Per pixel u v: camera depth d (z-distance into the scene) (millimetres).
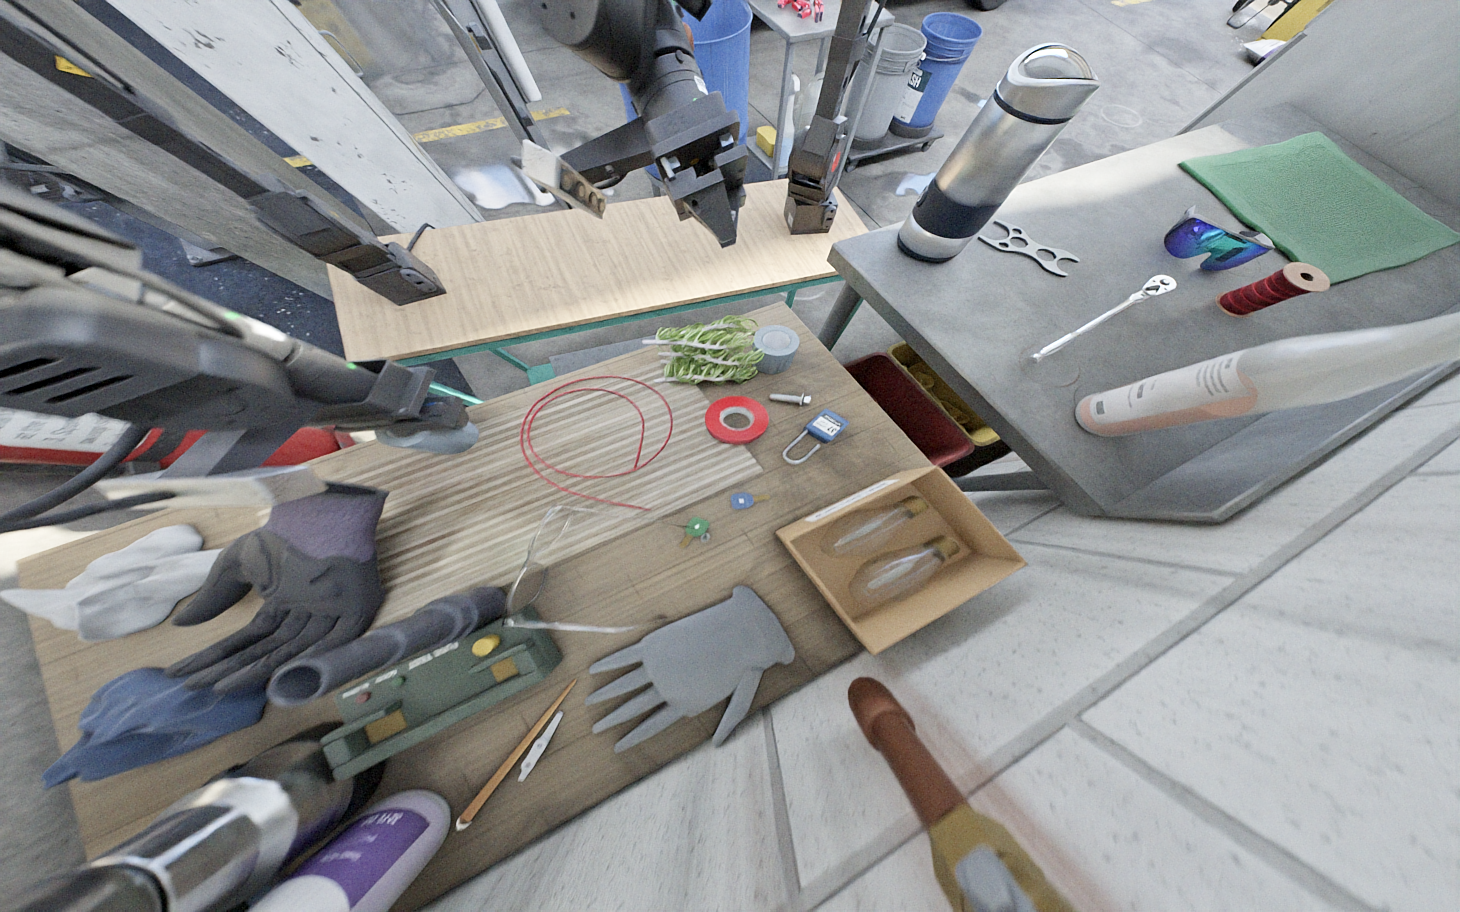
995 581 264
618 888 191
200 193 831
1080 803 140
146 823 235
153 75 858
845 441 358
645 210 657
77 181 1038
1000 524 445
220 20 697
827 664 295
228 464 175
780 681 289
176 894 164
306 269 1075
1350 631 158
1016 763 165
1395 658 142
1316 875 101
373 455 318
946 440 857
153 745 231
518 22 1877
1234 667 164
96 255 123
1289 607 181
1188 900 107
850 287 466
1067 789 147
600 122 1694
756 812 199
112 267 127
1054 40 2234
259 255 993
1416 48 491
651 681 282
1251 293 404
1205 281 439
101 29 805
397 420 251
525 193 1526
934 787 136
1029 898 94
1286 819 114
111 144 714
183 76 1579
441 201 1154
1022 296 409
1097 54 2223
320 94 838
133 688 241
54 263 125
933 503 333
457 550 298
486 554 298
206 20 691
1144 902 110
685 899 170
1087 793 142
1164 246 453
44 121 659
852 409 369
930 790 135
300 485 183
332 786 222
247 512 296
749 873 169
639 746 268
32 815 238
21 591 233
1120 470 350
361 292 560
